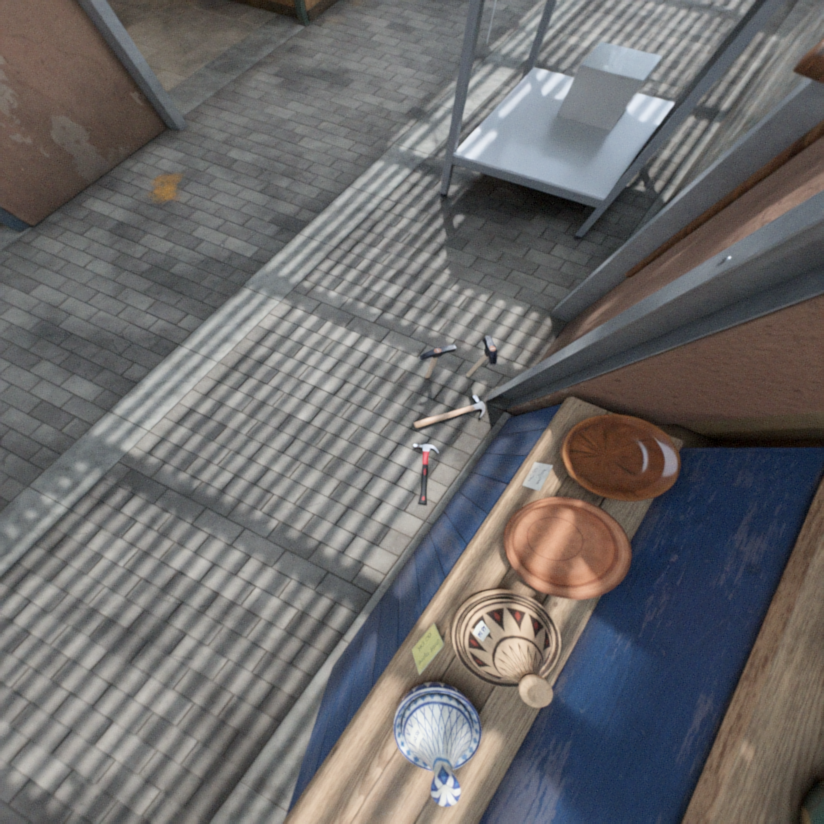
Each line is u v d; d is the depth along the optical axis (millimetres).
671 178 1516
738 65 1736
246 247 1432
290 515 1104
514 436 954
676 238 663
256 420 1203
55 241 1458
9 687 976
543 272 1372
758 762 336
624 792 402
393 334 1296
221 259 1415
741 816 324
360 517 1098
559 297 1337
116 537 1092
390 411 1204
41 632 1013
